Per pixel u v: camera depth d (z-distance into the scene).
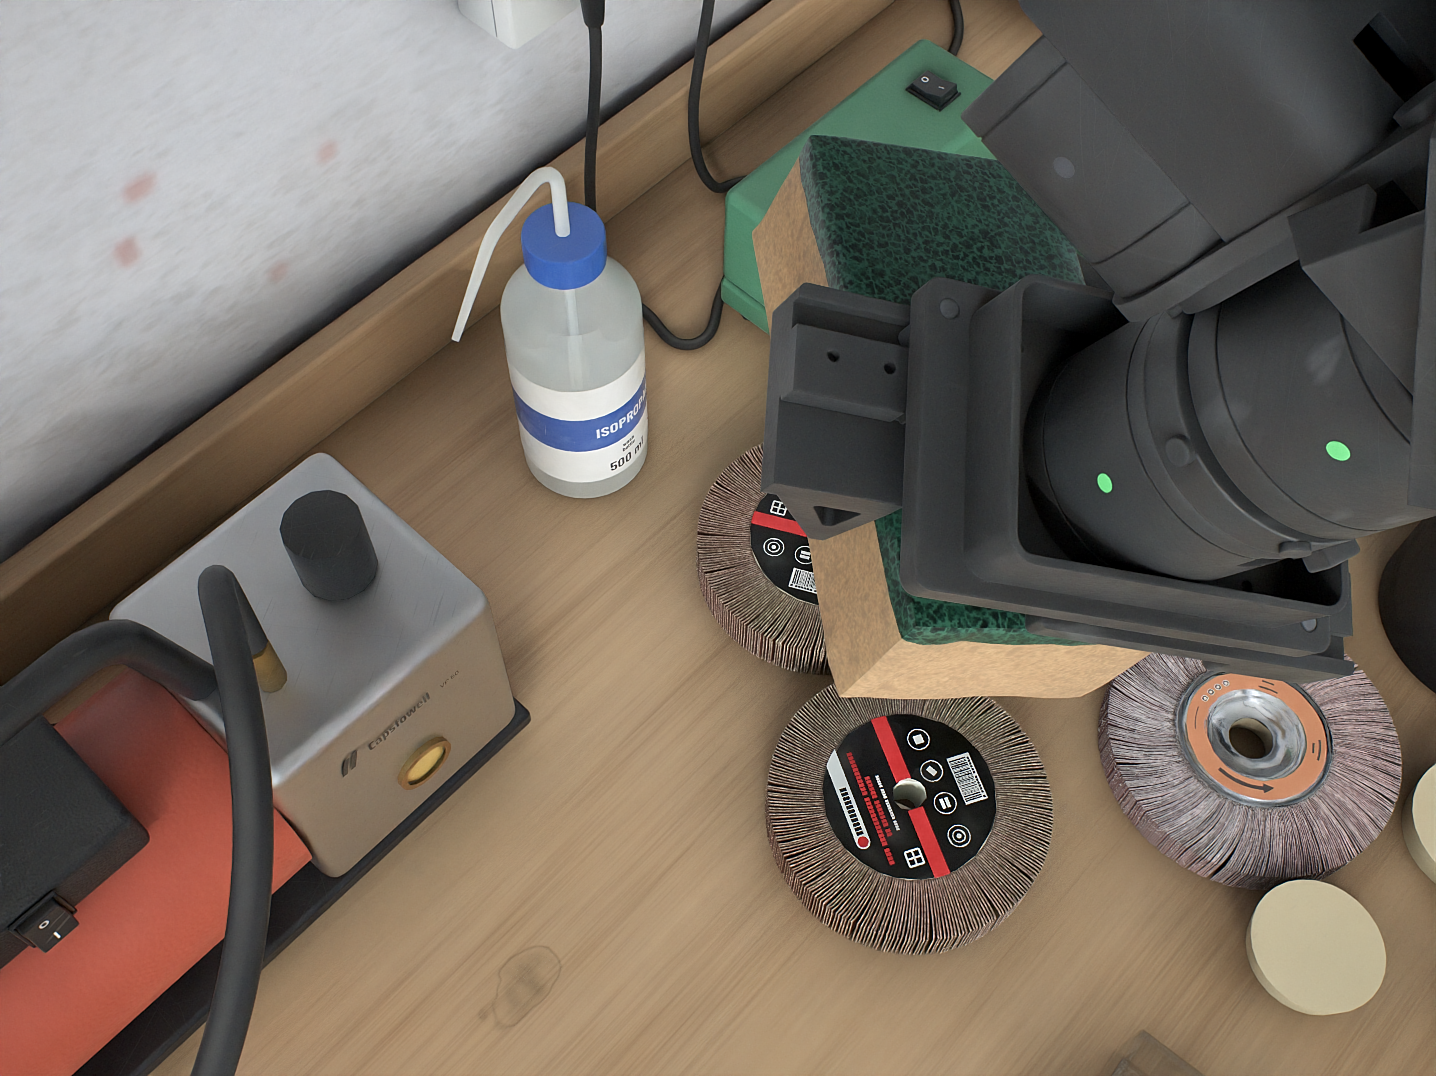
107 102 0.602
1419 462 0.204
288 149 0.695
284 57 0.659
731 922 0.677
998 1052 0.650
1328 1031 0.656
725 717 0.729
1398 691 0.741
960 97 0.810
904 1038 0.652
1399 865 0.695
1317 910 0.655
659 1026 0.653
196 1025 0.632
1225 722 0.712
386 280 0.813
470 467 0.802
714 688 0.737
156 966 0.570
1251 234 0.221
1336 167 0.205
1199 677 0.718
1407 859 0.697
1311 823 0.682
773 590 0.735
